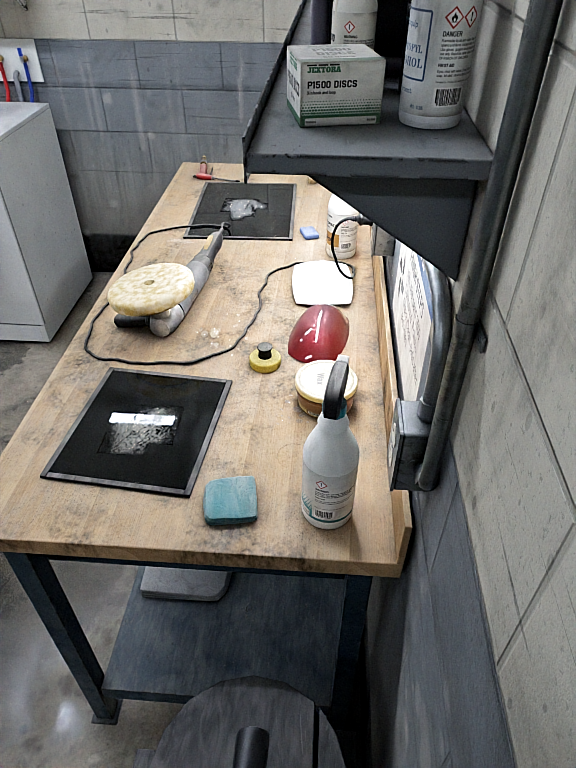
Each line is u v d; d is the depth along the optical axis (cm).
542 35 39.8
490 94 57.4
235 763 45.8
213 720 93.1
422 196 61.1
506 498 46.7
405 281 108.8
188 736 91.3
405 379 102.7
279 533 94.8
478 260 51.3
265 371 126.7
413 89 58.6
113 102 280.3
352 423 115.0
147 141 291.4
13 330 282.5
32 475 104.2
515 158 45.2
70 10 256.3
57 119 287.5
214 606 159.0
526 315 44.1
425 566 78.3
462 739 56.0
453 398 61.9
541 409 40.2
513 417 45.9
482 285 52.8
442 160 53.6
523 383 44.1
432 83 57.3
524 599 41.7
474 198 61.6
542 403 40.1
